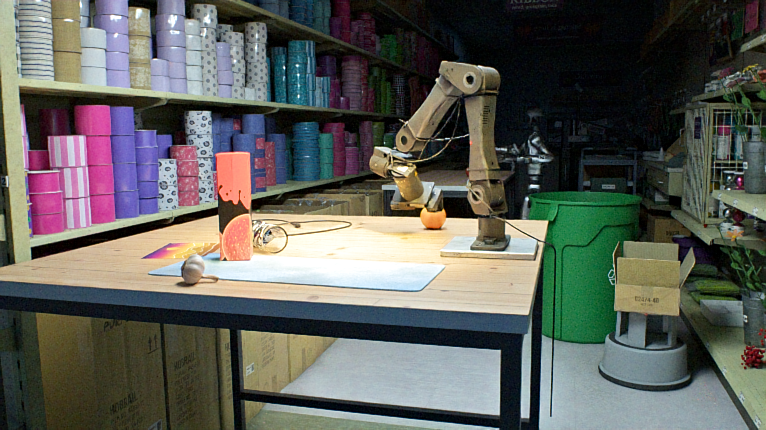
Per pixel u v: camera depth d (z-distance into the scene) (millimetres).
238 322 1125
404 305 1041
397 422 2577
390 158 1686
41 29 1967
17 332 1475
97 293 1186
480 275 1254
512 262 1377
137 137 2495
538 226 1901
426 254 1480
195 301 1131
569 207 3404
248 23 3410
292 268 1324
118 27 2327
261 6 3577
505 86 15945
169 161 2660
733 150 3772
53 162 2124
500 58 15891
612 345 2972
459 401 2773
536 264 1353
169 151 2865
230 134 3392
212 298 1121
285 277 1240
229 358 2430
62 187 2130
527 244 1509
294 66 3978
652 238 5669
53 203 2042
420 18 7315
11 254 1451
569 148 8839
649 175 5231
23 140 2074
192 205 2841
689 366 3135
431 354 3374
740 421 2519
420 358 3316
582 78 15431
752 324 2924
